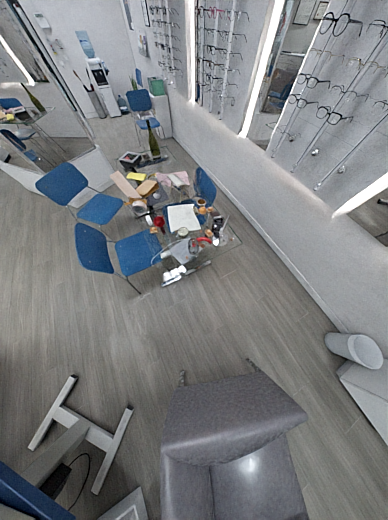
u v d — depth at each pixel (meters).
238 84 1.056
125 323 1.299
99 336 1.241
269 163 1.232
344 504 0.819
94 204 1.406
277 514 0.543
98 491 0.796
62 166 1.132
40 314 1.308
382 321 0.940
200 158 2.337
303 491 0.844
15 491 0.429
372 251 0.838
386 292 0.855
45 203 1.990
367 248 0.855
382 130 0.566
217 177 2.135
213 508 0.512
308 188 0.957
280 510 0.548
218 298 1.427
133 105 2.165
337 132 0.695
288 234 1.399
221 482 0.581
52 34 2.284
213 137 1.771
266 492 0.564
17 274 1.485
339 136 0.696
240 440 0.498
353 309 1.099
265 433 0.508
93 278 1.489
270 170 1.256
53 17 2.168
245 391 0.725
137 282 1.483
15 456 0.884
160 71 2.182
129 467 0.882
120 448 0.922
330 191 0.845
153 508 0.805
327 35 0.575
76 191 1.277
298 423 0.522
